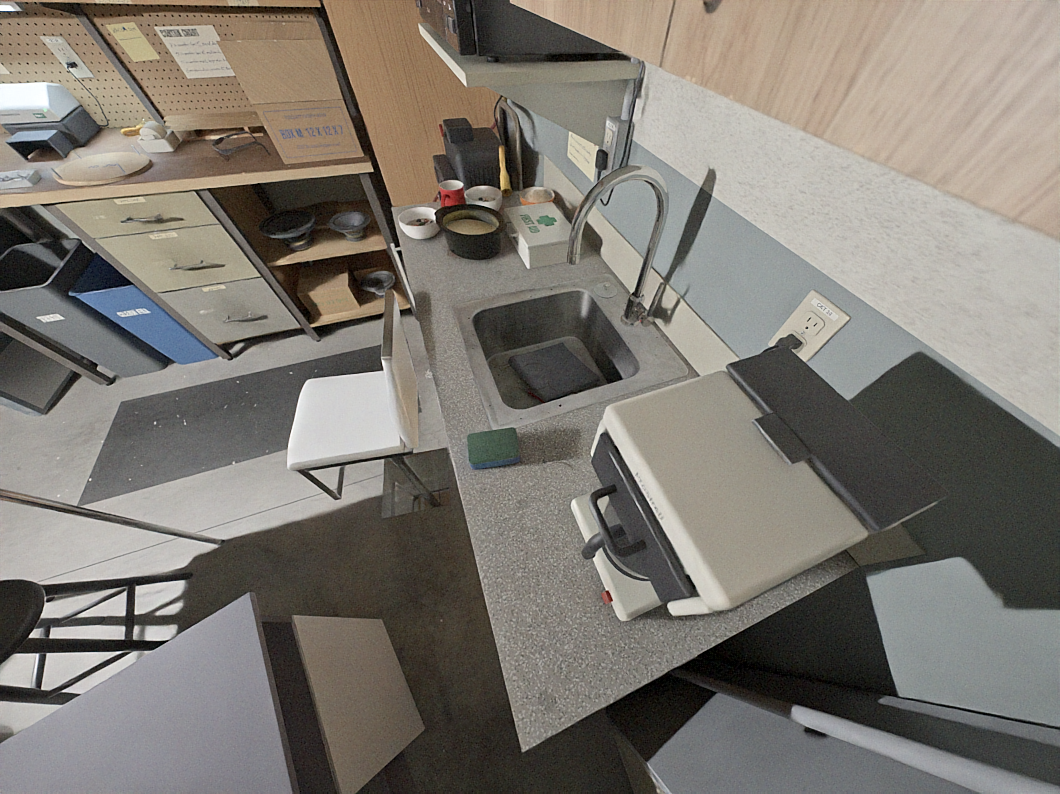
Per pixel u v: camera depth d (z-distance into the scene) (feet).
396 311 2.812
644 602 1.520
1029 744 1.199
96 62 4.504
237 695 1.752
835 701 1.924
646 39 0.940
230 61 3.650
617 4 1.005
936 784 1.205
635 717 2.991
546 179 4.122
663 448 0.963
